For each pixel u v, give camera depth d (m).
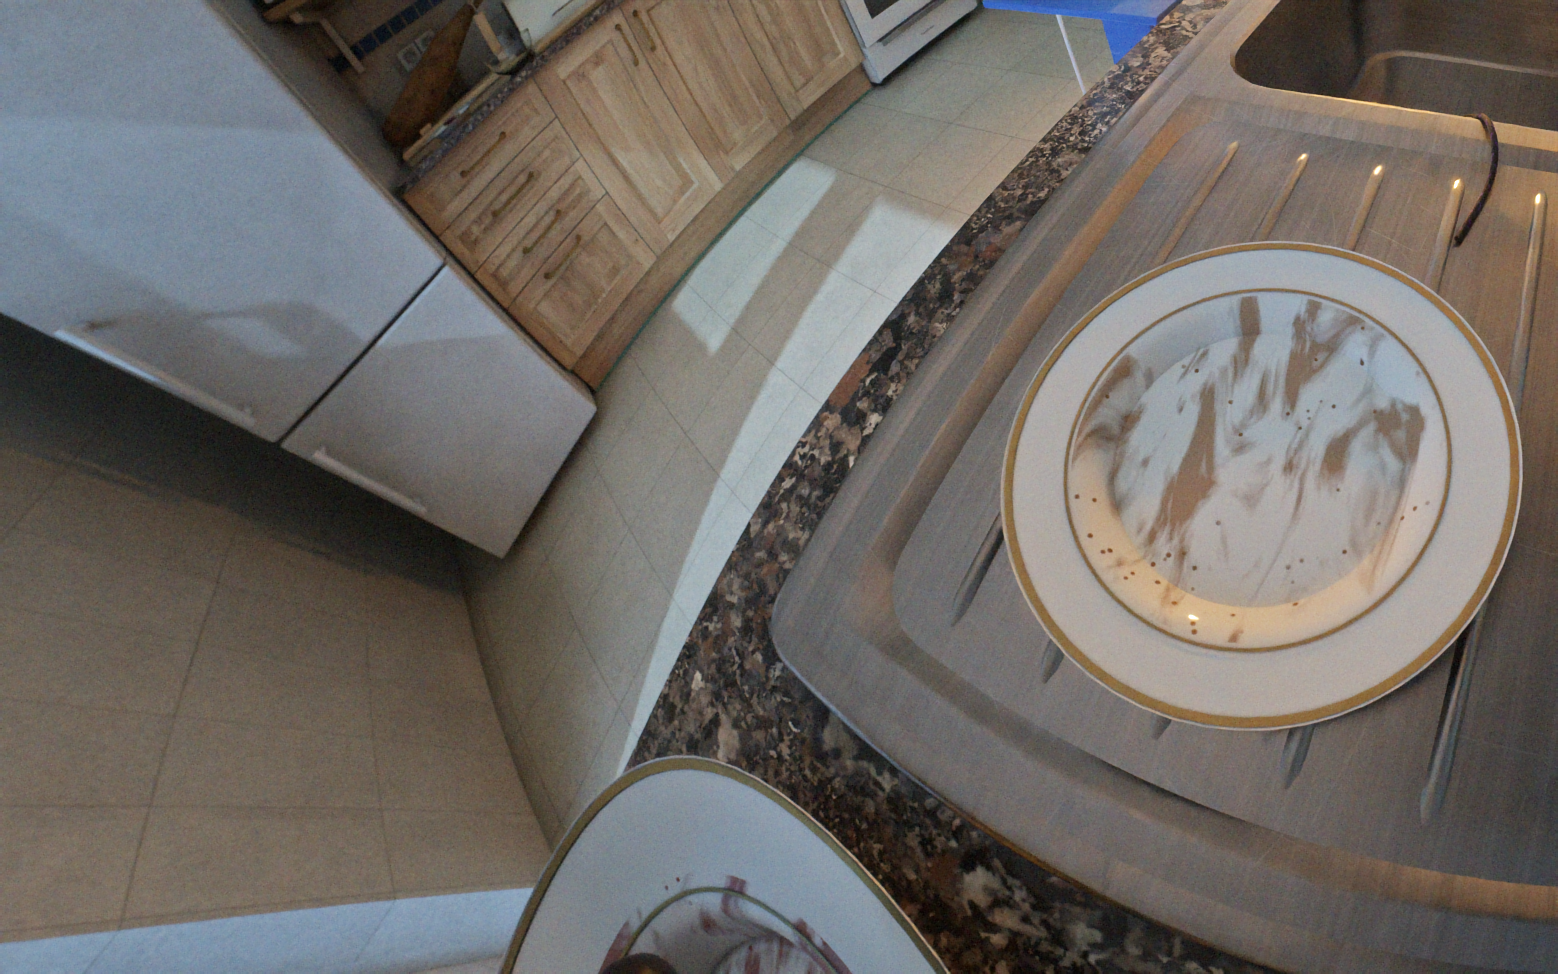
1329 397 0.234
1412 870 0.113
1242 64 0.445
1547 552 0.195
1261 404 0.231
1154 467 0.207
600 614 0.407
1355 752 0.143
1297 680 0.147
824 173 1.597
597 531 0.536
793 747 0.092
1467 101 0.679
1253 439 0.219
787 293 1.222
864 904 0.050
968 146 1.719
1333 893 0.103
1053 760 0.123
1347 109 0.378
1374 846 0.119
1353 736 0.147
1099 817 0.112
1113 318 0.243
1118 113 0.377
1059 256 0.284
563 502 0.525
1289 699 0.142
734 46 1.298
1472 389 0.226
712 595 0.121
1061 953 0.072
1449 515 0.190
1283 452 0.216
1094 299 0.273
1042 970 0.065
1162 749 0.137
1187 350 0.246
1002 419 0.221
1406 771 0.139
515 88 0.529
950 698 0.130
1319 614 0.166
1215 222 0.314
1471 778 0.137
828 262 1.322
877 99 1.921
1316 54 0.585
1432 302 0.255
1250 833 0.118
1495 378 0.228
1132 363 0.232
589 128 0.796
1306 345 0.252
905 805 0.095
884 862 0.075
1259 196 0.329
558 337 0.666
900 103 1.899
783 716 0.100
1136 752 0.135
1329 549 0.189
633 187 0.968
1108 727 0.139
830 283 1.269
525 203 0.584
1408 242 0.308
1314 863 0.112
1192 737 0.142
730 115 1.319
